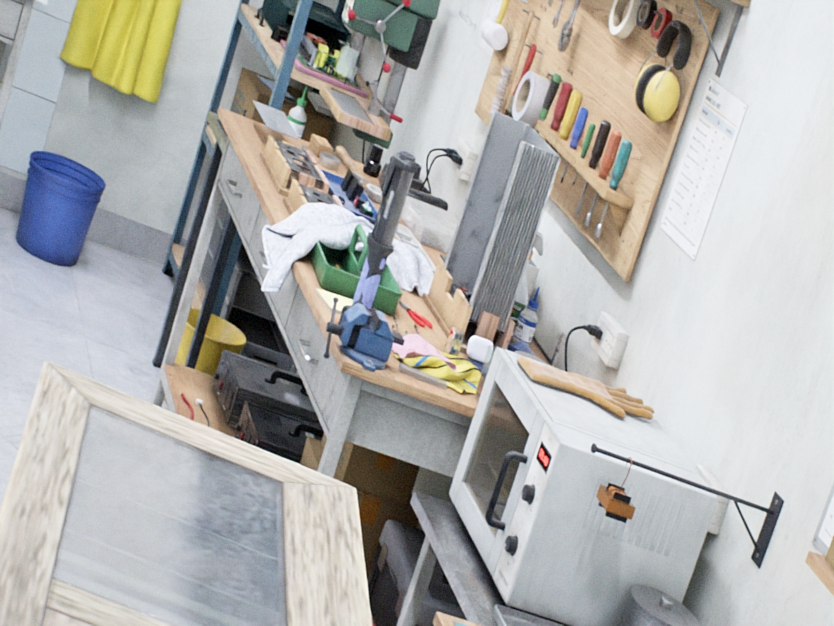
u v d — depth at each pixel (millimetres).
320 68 6463
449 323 4546
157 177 7282
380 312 4106
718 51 4298
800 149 3864
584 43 4948
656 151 4410
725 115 4191
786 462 3650
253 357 6557
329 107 6025
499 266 4477
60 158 7000
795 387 3680
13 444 5350
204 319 5904
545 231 4988
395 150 6310
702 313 4094
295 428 5342
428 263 5023
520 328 4731
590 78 4861
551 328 4814
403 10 6009
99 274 6968
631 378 4338
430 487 5343
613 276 4545
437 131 5961
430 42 6221
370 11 5983
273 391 5593
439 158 5887
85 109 7143
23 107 7081
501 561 3711
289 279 4702
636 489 3647
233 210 5395
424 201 5541
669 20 4439
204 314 5900
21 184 7156
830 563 3178
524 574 3636
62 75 7085
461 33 5956
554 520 3621
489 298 4491
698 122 4304
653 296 4327
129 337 6518
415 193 5540
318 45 6518
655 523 3678
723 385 3941
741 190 4055
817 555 3199
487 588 3728
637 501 3654
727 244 4059
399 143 6287
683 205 4282
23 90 7065
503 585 3677
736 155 4110
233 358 5697
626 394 3999
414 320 4524
